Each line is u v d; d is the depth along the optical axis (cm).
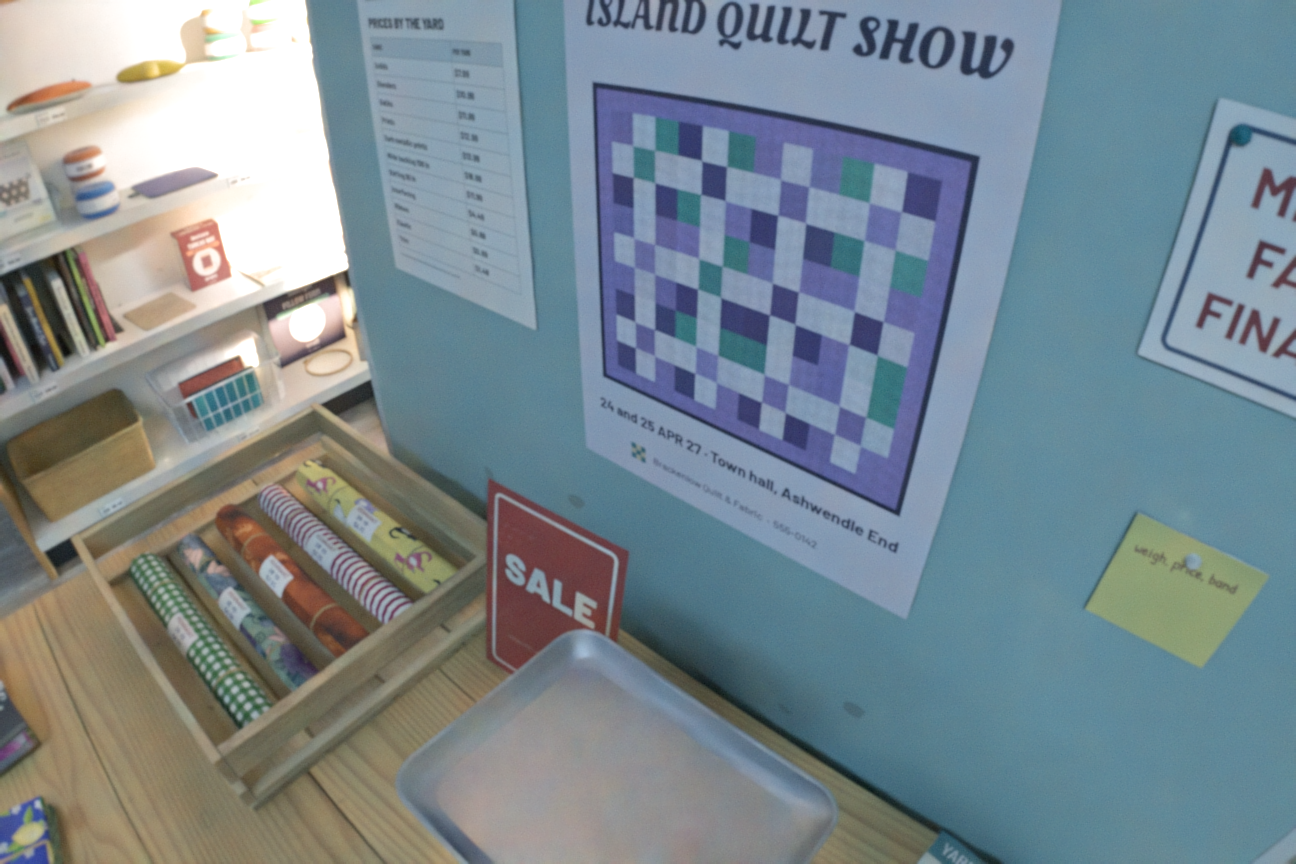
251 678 59.1
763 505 52.8
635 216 48.2
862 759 59.4
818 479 48.2
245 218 203.8
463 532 72.2
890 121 34.1
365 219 73.1
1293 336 25.9
